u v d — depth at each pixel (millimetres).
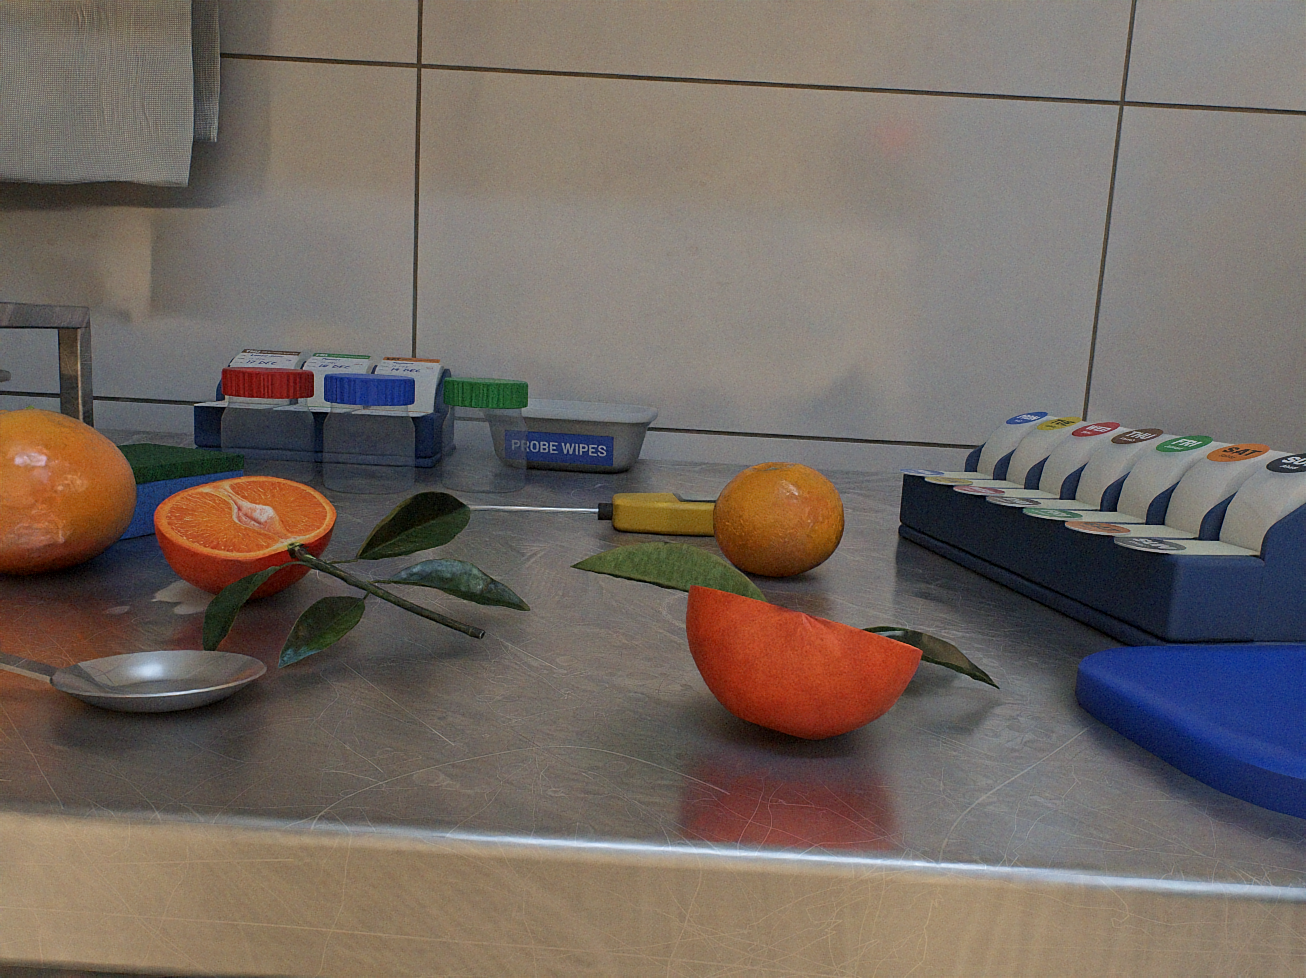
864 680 255
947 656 319
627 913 219
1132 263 871
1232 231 865
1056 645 385
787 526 444
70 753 246
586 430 764
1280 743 267
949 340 883
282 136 866
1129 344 881
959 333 882
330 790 234
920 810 240
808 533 447
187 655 297
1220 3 838
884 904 218
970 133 856
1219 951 218
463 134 863
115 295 889
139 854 219
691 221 871
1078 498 491
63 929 222
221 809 222
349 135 865
